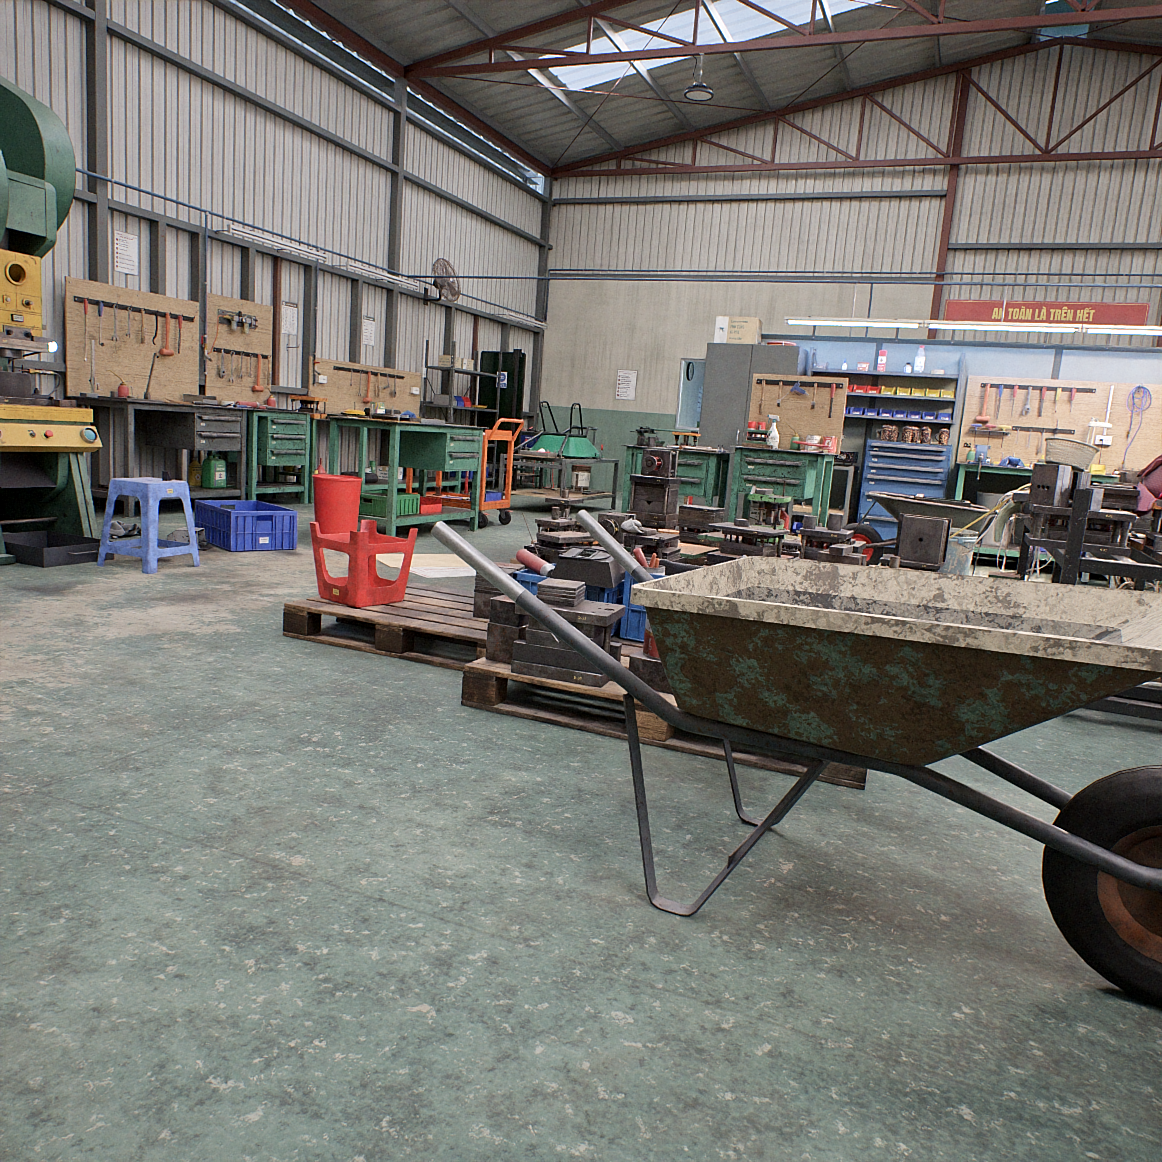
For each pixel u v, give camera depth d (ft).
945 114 37.671
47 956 4.824
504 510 26.531
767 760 8.474
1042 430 26.313
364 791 7.226
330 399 30.904
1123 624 5.935
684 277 42.314
